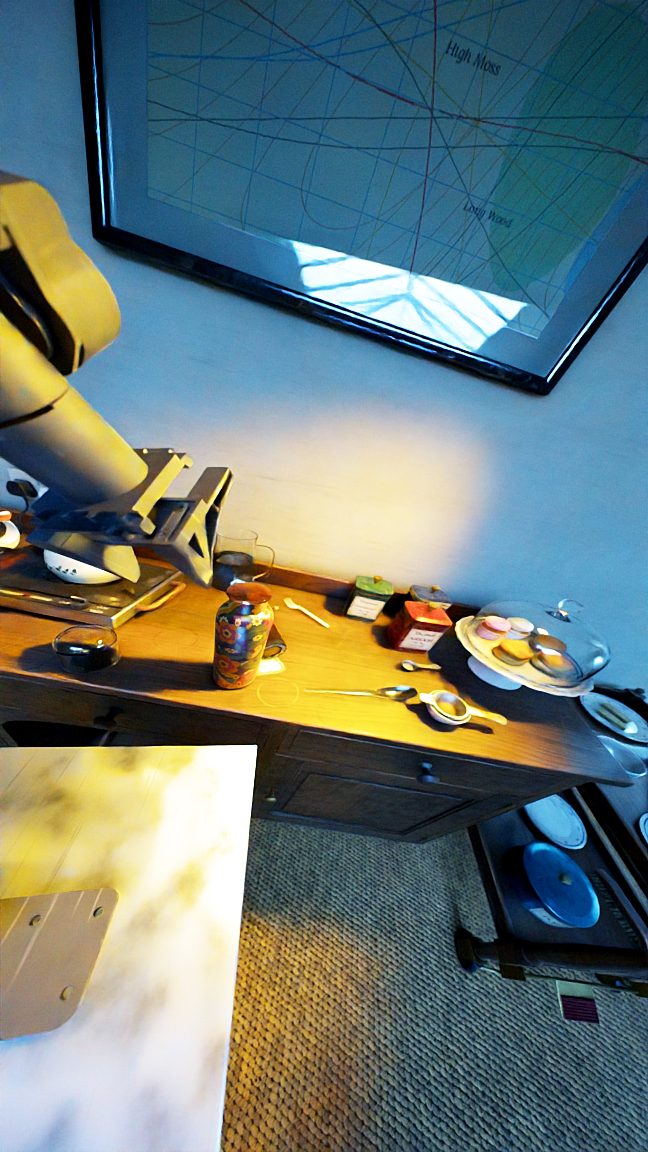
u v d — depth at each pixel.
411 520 0.707
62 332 0.140
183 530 0.180
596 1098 0.626
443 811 0.713
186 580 0.744
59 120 0.395
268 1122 0.535
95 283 0.147
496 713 0.549
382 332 0.484
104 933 0.216
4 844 0.251
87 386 0.589
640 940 0.698
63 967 0.200
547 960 0.576
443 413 0.565
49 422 0.136
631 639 0.883
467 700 0.564
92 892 0.232
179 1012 0.198
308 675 0.535
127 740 0.972
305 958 0.712
